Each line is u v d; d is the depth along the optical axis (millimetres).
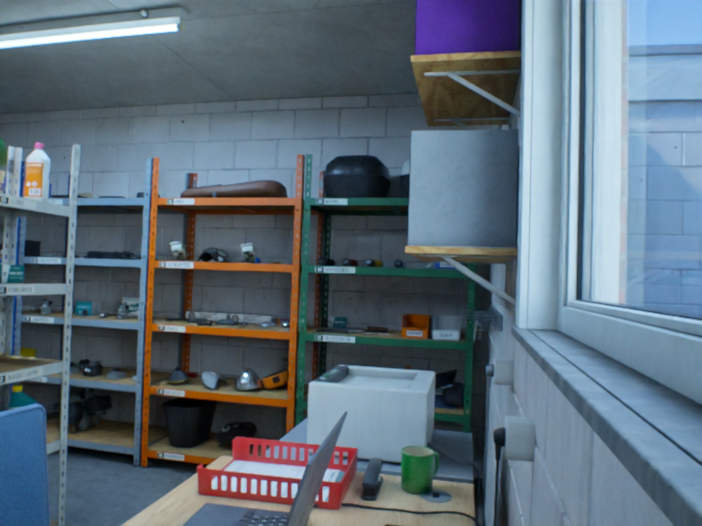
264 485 1290
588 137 1091
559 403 748
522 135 1210
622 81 1152
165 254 3932
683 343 471
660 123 3235
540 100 1181
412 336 3068
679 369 478
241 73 3311
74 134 4143
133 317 3748
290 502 1196
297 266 3176
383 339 3053
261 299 3757
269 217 3765
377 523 1122
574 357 713
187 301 3869
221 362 3807
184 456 3296
